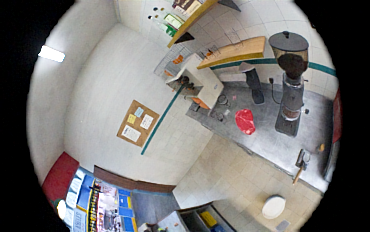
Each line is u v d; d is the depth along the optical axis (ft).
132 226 5.784
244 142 2.066
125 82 3.329
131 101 3.690
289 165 0.859
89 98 2.628
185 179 6.283
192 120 5.417
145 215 6.692
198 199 4.548
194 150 6.190
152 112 4.241
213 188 4.377
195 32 1.867
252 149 1.803
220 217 2.653
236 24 1.023
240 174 3.733
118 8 1.047
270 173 2.518
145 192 5.252
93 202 4.751
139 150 4.447
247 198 2.669
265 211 1.289
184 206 4.824
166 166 5.533
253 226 1.315
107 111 3.248
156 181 5.538
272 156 1.310
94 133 3.083
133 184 4.474
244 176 3.506
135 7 1.191
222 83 3.608
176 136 5.227
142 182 4.939
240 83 2.803
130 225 5.769
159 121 4.538
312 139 0.510
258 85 1.642
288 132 1.094
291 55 0.490
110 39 2.238
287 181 1.561
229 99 3.160
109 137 3.535
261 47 0.835
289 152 0.985
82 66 1.942
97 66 2.420
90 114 2.815
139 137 4.247
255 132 1.929
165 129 4.808
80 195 3.738
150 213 6.436
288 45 0.322
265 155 1.464
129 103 3.670
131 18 1.776
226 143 5.404
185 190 5.672
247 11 0.573
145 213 6.914
